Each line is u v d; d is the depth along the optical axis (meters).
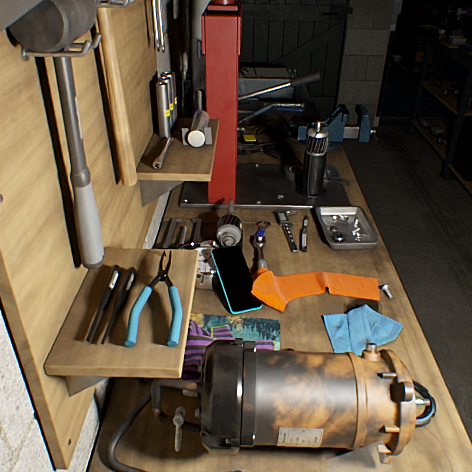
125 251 0.704
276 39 4.282
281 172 1.622
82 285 0.635
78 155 0.526
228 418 0.632
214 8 1.222
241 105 2.428
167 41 1.423
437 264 2.747
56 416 0.561
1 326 0.468
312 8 4.123
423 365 0.920
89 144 0.659
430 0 11.436
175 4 1.519
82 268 0.642
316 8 4.123
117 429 0.791
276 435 0.655
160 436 0.781
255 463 0.744
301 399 0.649
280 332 0.989
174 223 1.328
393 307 1.062
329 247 1.261
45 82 0.510
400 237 2.985
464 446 0.776
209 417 0.633
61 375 0.574
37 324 0.503
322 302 1.072
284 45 4.309
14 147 0.444
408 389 0.630
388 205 3.336
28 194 0.475
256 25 4.222
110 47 0.652
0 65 0.415
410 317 1.035
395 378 0.663
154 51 1.115
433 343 2.214
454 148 3.627
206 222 1.358
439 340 2.231
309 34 4.256
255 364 0.672
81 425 0.651
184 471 0.731
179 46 1.671
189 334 0.914
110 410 0.822
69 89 0.489
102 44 0.650
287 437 0.655
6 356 0.479
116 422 0.802
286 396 0.649
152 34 1.086
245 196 1.470
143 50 0.994
